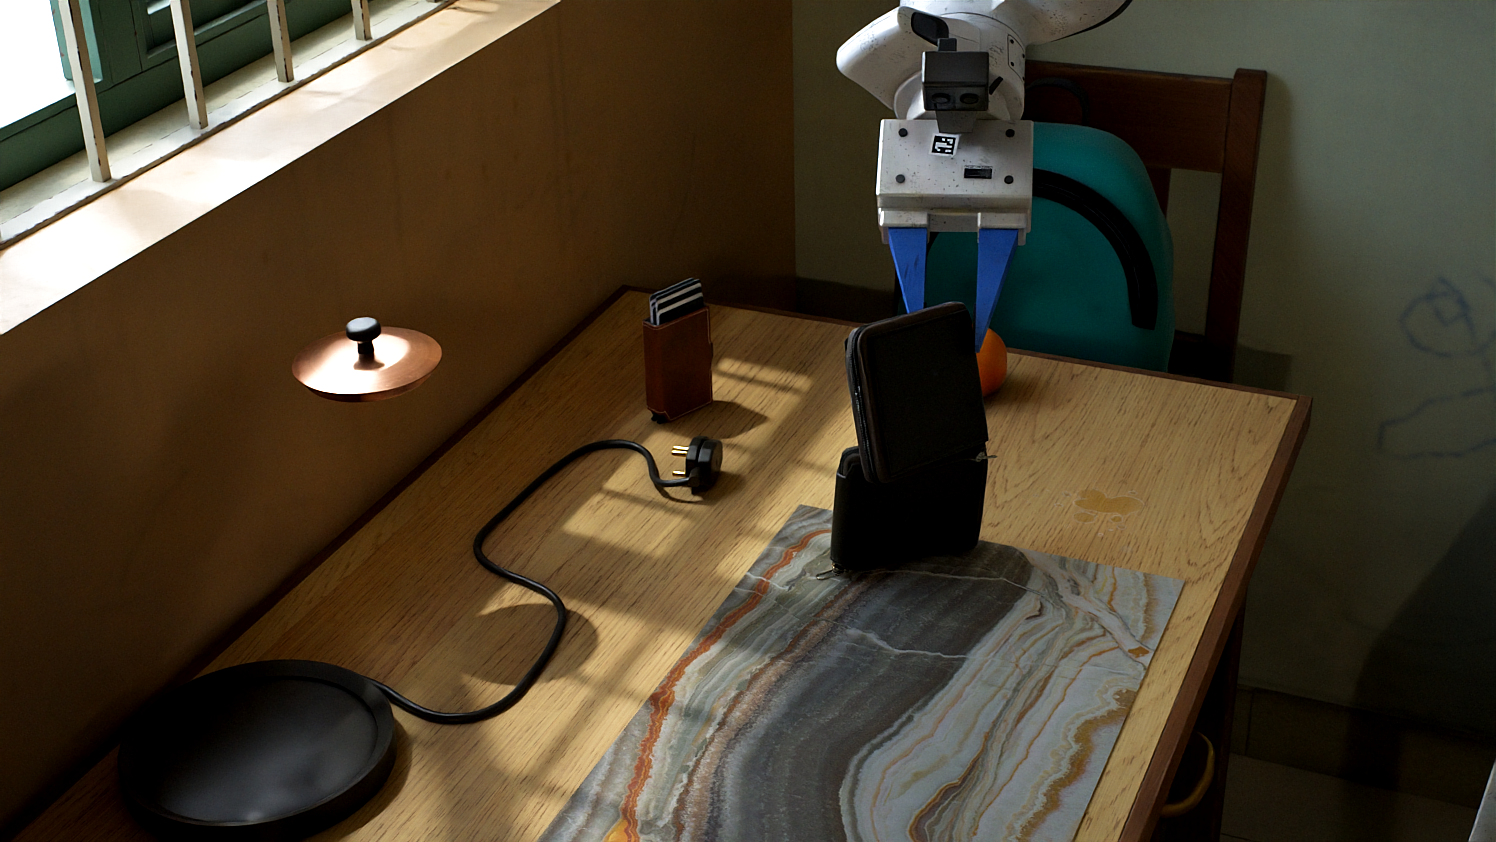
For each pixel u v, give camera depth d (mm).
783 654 1429
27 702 1301
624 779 1310
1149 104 2155
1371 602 2357
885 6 2261
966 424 1278
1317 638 2408
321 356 1397
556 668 1422
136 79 1537
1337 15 2069
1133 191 1983
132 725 1337
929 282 2085
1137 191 1985
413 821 1280
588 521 1595
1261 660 2452
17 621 1279
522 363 1849
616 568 1534
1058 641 1435
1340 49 2083
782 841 1253
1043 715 1360
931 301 2093
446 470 1672
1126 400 1753
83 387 1298
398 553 1560
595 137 1907
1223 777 1882
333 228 1530
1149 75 2144
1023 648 1429
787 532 1572
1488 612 2304
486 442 1712
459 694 1397
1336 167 2141
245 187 1422
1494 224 2102
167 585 1416
